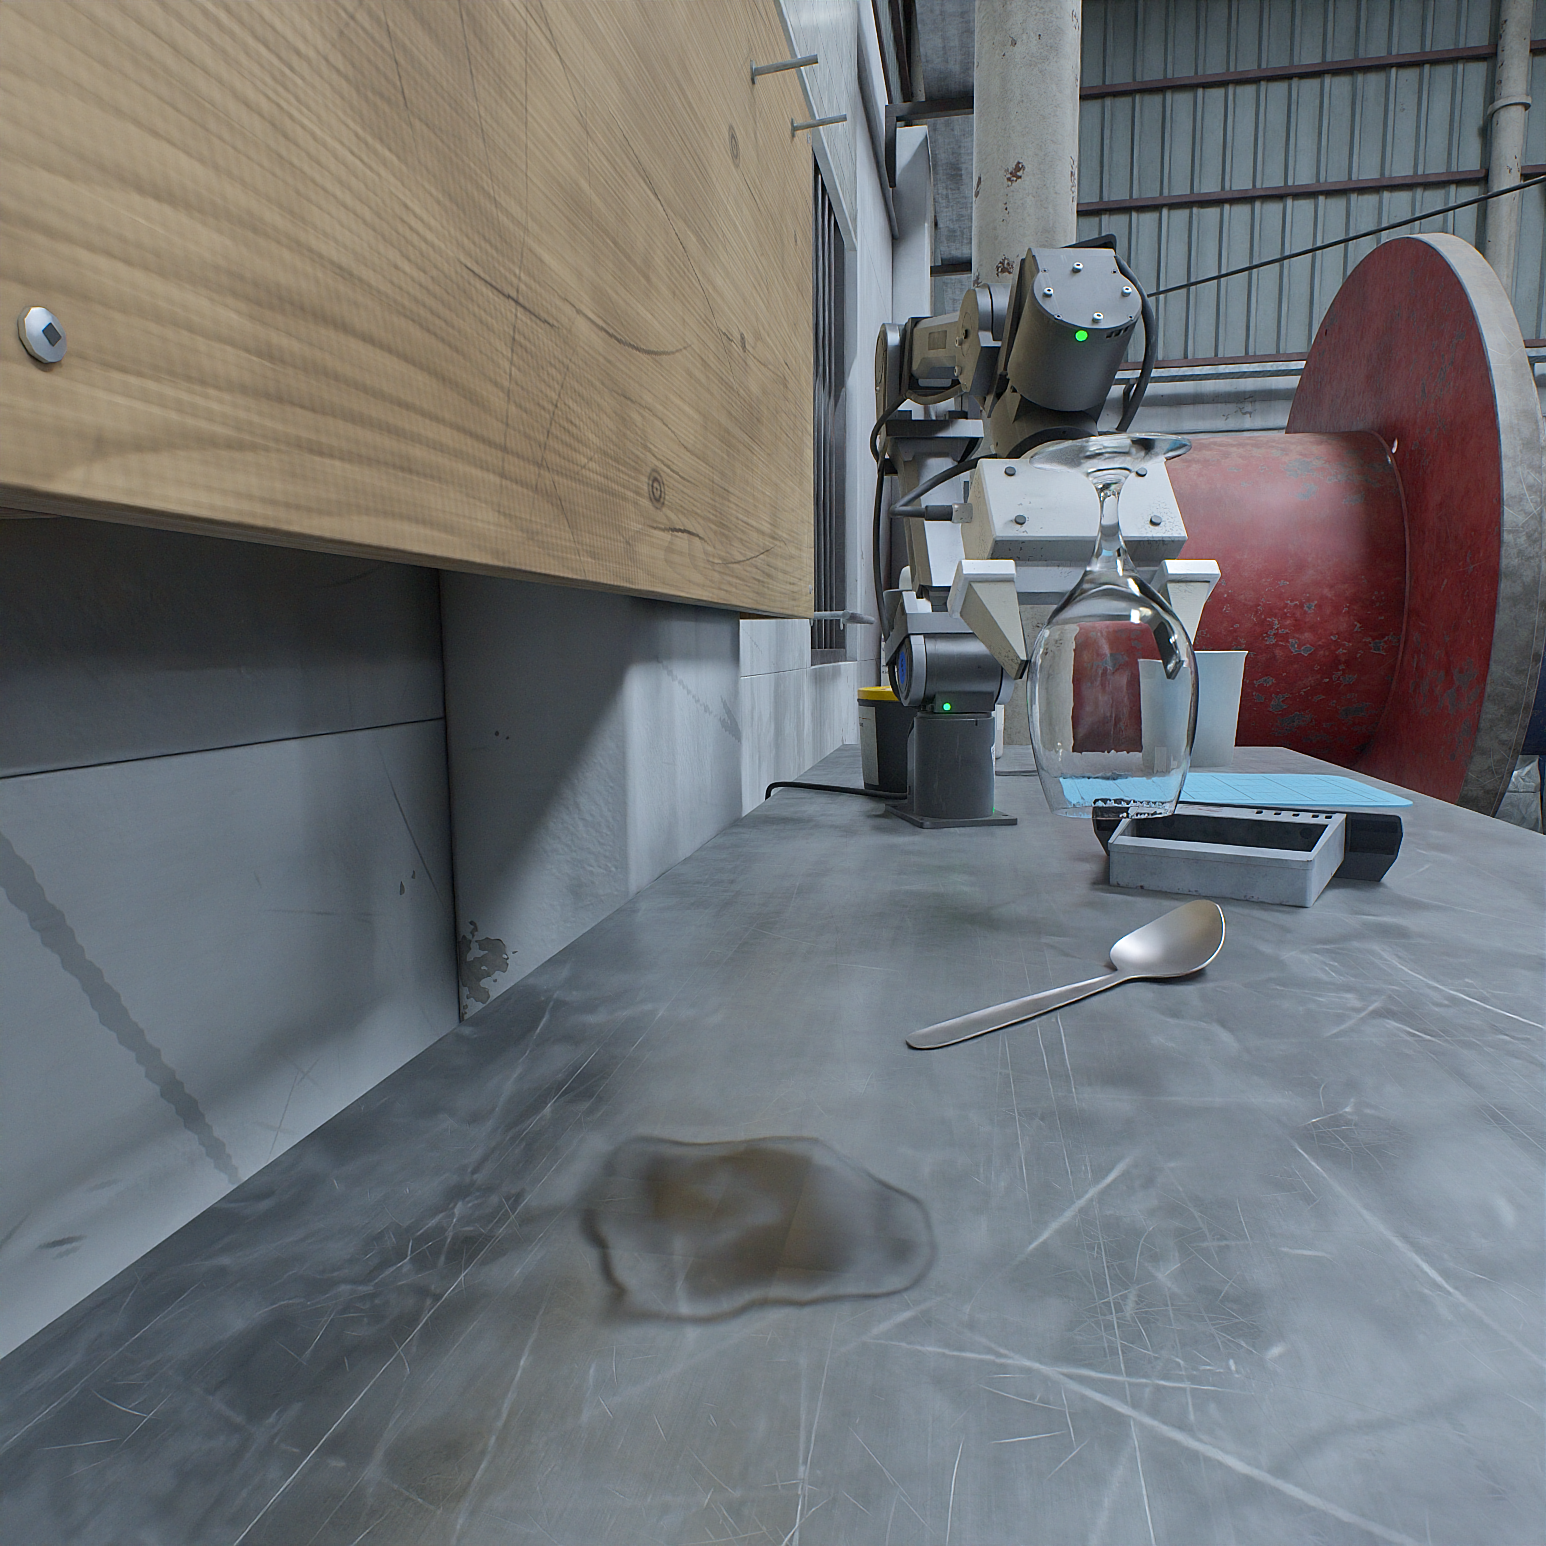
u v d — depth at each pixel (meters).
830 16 1.344
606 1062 0.368
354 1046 0.562
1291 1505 0.176
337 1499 0.179
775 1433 0.194
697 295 0.662
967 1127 0.316
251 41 0.257
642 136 0.551
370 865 0.574
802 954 0.495
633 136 0.537
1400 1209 0.268
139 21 0.223
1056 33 1.595
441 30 0.346
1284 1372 0.208
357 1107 0.334
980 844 0.763
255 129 0.259
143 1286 0.240
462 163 0.362
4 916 0.358
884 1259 0.248
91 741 0.392
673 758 0.713
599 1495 0.180
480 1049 0.381
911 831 0.819
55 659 0.376
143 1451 0.191
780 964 0.479
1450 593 2.830
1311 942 0.506
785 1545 0.169
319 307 0.285
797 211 1.012
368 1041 0.575
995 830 0.820
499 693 0.640
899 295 3.800
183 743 0.438
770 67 0.802
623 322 0.526
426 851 0.633
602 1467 0.186
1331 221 7.230
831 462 2.692
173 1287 0.240
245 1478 0.184
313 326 0.282
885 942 0.513
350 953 0.557
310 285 0.281
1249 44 7.192
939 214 4.338
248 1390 0.206
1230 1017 0.406
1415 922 0.540
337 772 0.543
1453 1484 0.180
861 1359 0.213
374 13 0.308
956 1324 0.224
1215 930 0.470
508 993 0.443
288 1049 0.508
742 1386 0.206
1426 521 2.989
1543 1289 0.234
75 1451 0.191
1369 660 3.180
